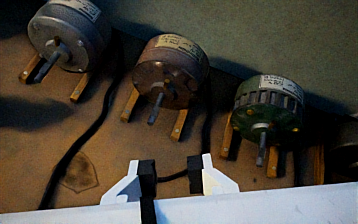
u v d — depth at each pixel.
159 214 0.140
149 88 0.394
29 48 0.429
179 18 0.441
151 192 0.187
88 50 0.374
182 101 0.398
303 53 0.430
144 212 0.139
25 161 0.351
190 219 0.136
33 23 0.365
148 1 0.433
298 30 0.403
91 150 0.376
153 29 0.471
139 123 0.411
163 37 0.385
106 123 0.399
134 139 0.397
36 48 0.397
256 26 0.416
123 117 0.398
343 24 0.379
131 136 0.398
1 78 0.396
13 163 0.347
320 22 0.386
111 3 0.454
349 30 0.383
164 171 0.385
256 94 0.381
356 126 0.395
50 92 0.403
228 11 0.410
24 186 0.338
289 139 0.400
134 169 0.186
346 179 0.444
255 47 0.445
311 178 0.431
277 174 0.421
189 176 0.183
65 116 0.391
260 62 0.464
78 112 0.398
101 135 0.389
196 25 0.443
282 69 0.463
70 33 0.358
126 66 0.453
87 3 0.377
